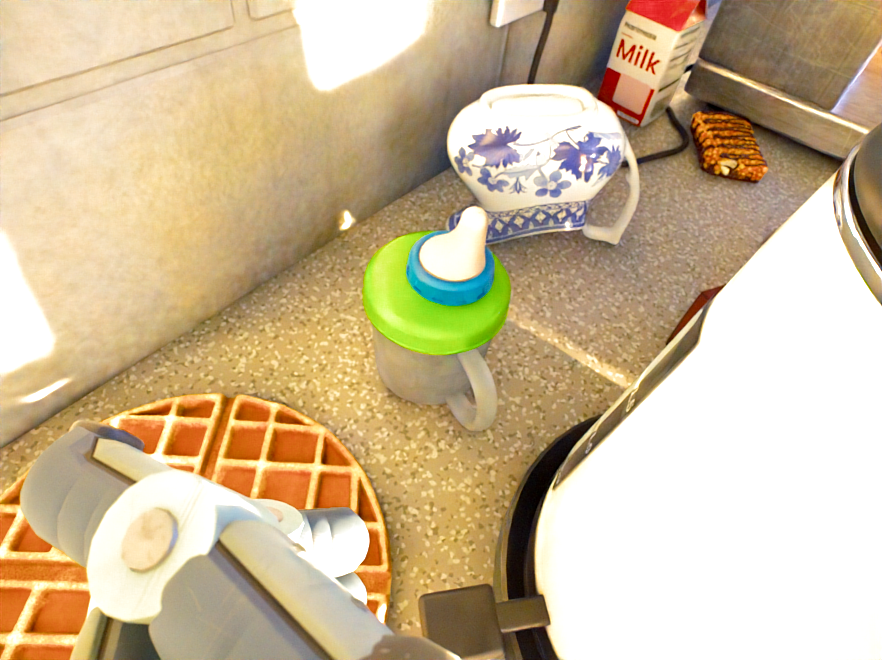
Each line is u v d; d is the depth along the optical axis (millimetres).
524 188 334
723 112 576
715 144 499
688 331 158
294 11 268
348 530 96
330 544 93
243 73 260
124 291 275
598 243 416
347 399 306
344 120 332
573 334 355
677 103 577
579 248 409
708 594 132
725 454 124
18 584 216
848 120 500
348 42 300
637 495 156
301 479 262
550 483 268
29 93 200
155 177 254
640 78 506
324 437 272
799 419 105
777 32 494
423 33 344
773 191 490
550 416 314
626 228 431
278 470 260
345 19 290
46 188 219
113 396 291
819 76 493
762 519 115
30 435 272
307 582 50
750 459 117
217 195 288
